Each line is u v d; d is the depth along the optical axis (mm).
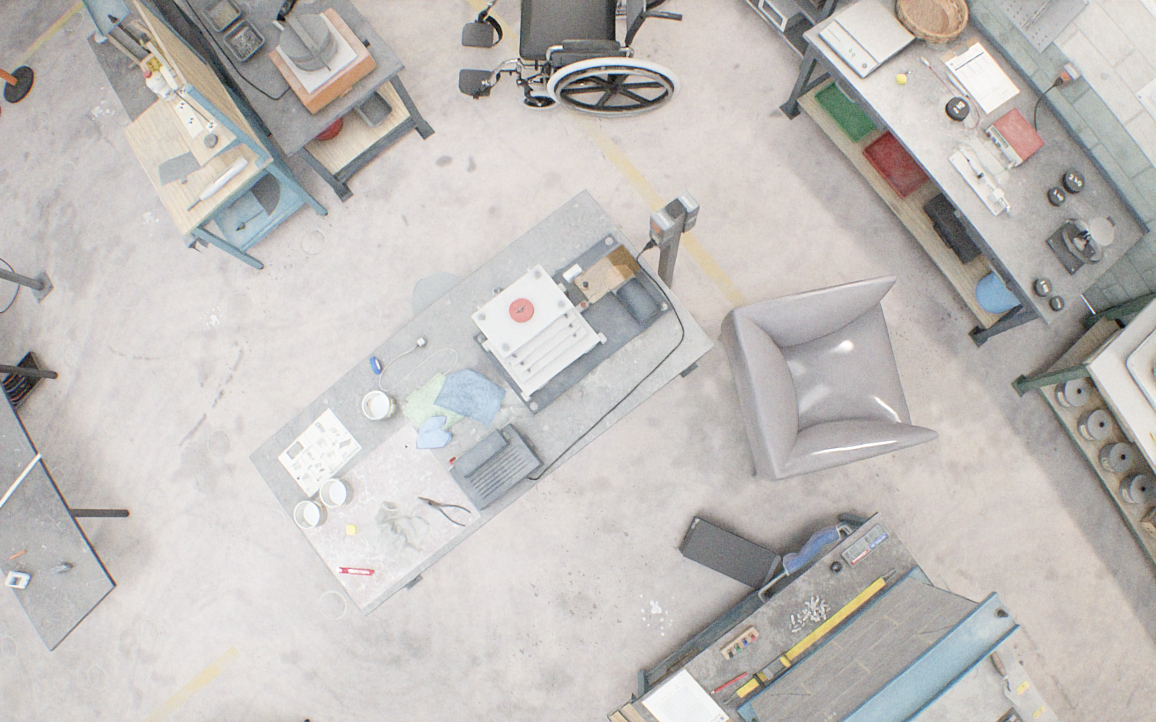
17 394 4121
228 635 4047
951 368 4146
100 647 4034
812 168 4210
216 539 4079
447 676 4041
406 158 4209
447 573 4075
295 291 4163
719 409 4129
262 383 4132
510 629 4058
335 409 3364
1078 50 2924
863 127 4017
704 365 4143
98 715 4007
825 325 3500
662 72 3724
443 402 3310
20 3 4302
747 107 4230
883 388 3655
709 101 4232
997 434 4125
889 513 4099
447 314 3389
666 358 3374
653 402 4131
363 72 3398
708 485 4106
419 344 3350
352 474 3346
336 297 4161
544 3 3700
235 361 4139
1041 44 3078
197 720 4014
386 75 3438
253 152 3334
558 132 4218
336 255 4175
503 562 4080
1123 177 3226
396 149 4212
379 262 4173
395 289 4164
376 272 4169
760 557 3738
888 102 3363
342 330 4150
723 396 4134
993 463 4116
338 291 4163
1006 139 3258
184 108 3027
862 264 4178
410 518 3335
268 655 4041
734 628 3450
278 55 3313
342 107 3428
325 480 3344
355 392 3368
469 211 4190
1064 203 3339
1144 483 3761
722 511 4098
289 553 4077
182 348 4143
